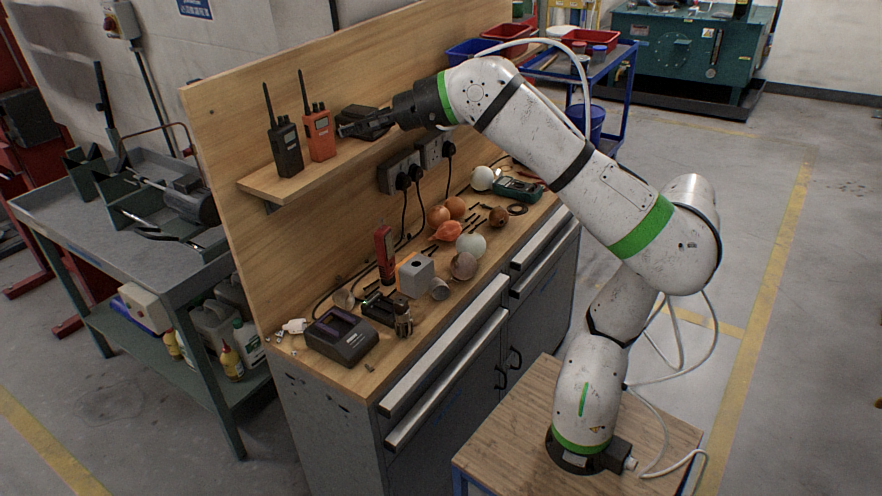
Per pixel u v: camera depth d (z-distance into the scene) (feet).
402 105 3.445
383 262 4.957
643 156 13.225
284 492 6.668
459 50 5.537
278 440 7.279
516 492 3.971
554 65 10.896
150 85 7.425
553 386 4.733
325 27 4.719
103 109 6.939
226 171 3.819
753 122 14.413
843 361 7.792
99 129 9.275
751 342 8.183
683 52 14.669
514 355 6.547
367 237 5.383
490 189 6.456
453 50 5.454
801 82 15.397
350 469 4.958
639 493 3.910
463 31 5.709
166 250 6.352
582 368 3.819
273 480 6.808
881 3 13.612
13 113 7.384
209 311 7.136
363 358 4.395
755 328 8.410
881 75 14.308
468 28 5.769
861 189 11.446
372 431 4.289
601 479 4.014
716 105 14.524
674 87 16.478
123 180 7.042
